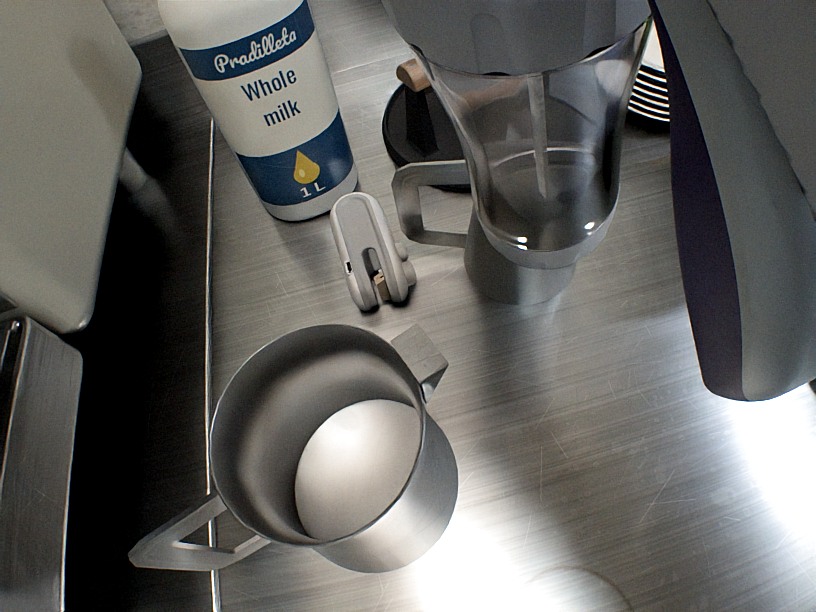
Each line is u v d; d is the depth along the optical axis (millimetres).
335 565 240
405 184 274
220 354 319
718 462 237
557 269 282
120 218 410
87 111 286
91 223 267
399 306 318
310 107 295
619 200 338
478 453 260
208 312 340
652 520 228
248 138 297
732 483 230
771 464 231
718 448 241
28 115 226
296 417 237
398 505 155
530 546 232
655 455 245
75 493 279
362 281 294
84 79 289
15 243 201
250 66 256
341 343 194
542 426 263
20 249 204
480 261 293
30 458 187
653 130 371
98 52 314
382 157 399
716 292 57
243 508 160
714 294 58
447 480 222
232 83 262
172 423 296
